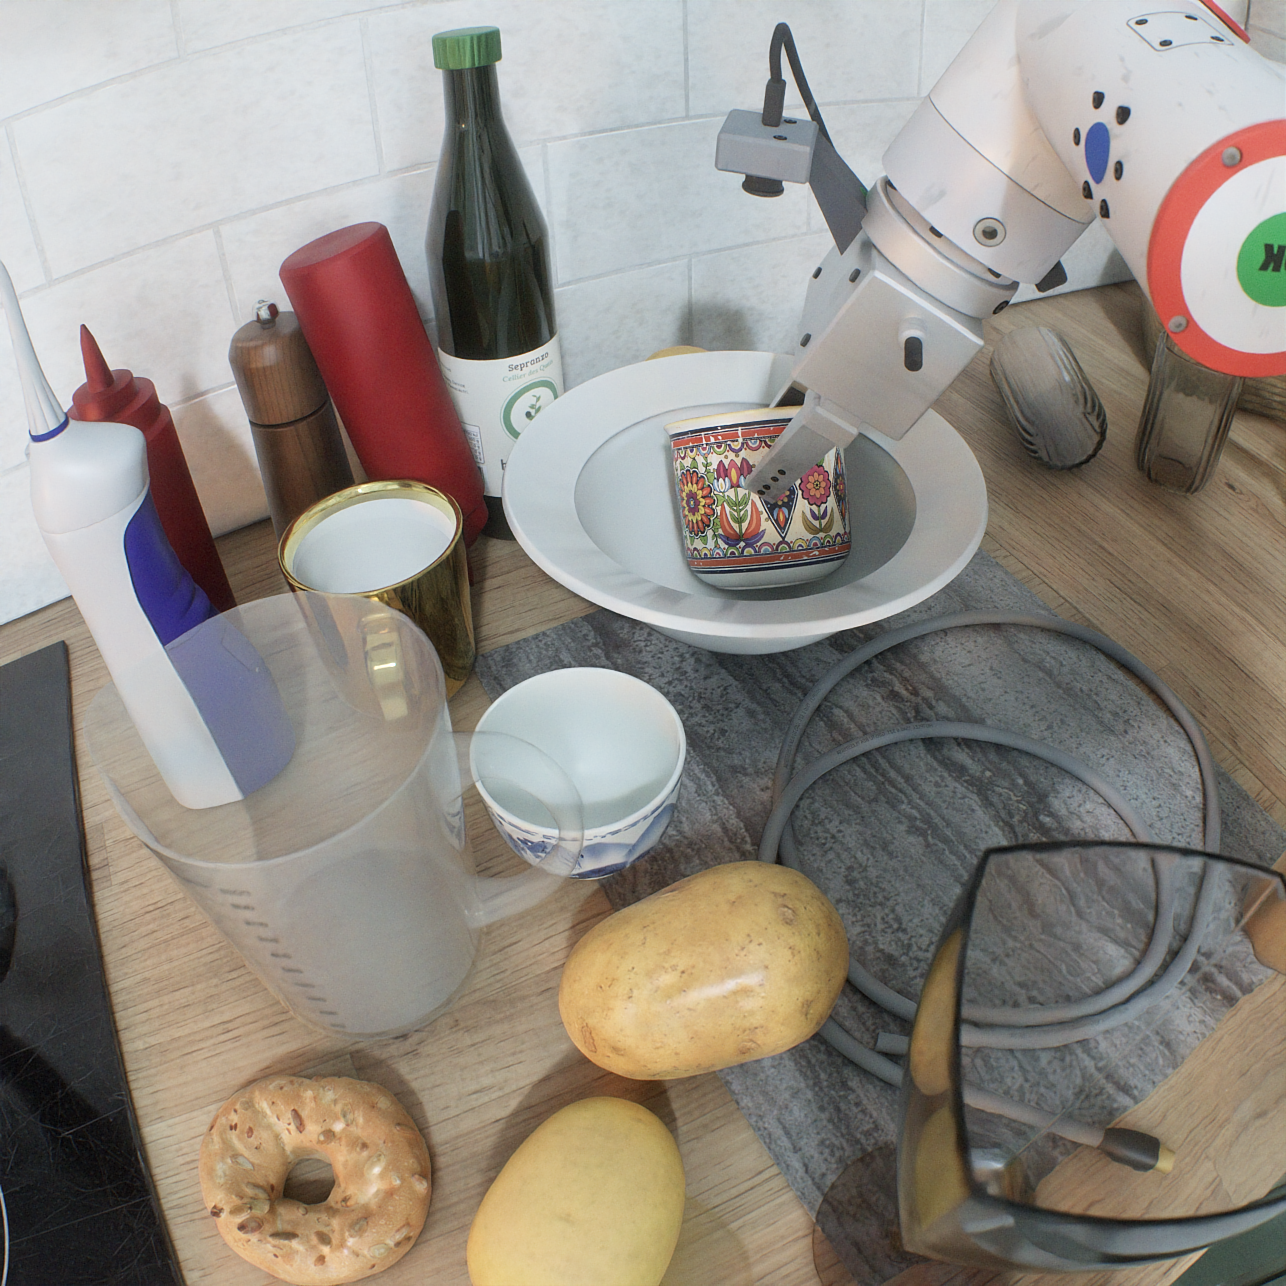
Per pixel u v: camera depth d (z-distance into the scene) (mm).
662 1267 260
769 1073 340
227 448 559
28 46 351
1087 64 222
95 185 419
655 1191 268
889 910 389
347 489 464
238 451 565
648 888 403
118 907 396
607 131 549
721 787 440
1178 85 188
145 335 488
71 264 439
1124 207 209
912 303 337
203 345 511
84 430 322
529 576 554
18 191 397
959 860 405
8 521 505
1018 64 269
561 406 522
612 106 538
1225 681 474
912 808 426
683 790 440
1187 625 507
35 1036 339
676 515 556
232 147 447
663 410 541
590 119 538
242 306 509
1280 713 455
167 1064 342
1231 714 457
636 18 505
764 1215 301
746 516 456
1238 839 398
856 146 635
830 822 424
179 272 477
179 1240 287
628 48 516
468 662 480
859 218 348
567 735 432
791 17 545
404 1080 343
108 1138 309
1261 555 552
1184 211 187
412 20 449
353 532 477
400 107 480
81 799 442
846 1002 360
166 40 390
